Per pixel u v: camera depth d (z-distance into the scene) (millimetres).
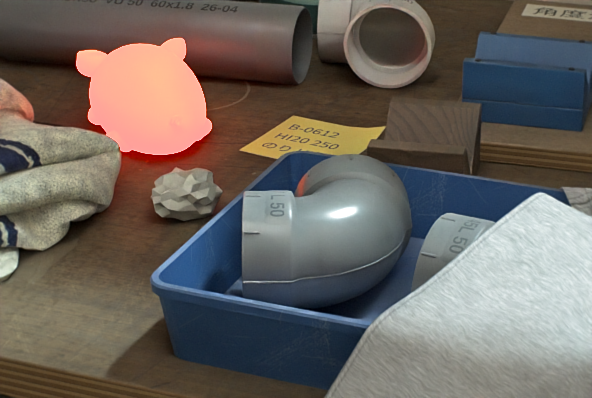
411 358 725
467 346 717
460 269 753
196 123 1036
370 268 815
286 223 798
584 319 727
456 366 716
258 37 1151
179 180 949
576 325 722
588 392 695
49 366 793
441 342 721
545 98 1044
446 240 772
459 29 1304
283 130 1091
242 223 799
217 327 778
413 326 729
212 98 1155
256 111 1129
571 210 782
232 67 1166
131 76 1039
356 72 1170
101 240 931
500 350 712
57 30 1195
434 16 1338
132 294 866
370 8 1148
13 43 1211
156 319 839
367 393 733
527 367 705
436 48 1258
